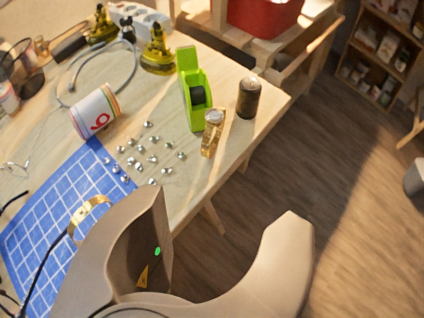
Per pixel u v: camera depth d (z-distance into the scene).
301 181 1.142
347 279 0.885
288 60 1.285
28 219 0.257
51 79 0.410
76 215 0.208
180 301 0.082
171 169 0.305
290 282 0.076
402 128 1.370
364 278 0.879
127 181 0.293
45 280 0.218
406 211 1.043
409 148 1.279
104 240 0.090
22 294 0.201
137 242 0.109
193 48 0.353
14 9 0.353
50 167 0.304
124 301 0.080
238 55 1.081
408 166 1.202
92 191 0.286
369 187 1.126
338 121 1.358
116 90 0.378
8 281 0.206
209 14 0.764
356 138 1.296
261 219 1.041
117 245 0.092
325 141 1.274
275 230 0.103
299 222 0.111
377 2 1.073
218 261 0.944
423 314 0.709
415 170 0.993
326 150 1.242
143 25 0.434
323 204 1.079
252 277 0.078
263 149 1.233
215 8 0.642
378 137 1.311
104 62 0.429
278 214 1.054
